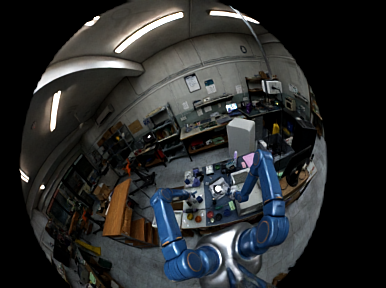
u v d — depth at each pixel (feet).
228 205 2.720
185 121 9.013
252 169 1.379
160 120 9.251
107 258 4.817
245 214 2.181
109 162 13.476
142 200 8.552
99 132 10.791
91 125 9.197
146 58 5.277
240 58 3.928
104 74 2.847
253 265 0.530
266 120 6.134
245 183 1.615
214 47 4.010
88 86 3.465
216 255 0.947
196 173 4.122
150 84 7.009
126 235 3.290
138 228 4.741
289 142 2.277
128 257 4.705
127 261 4.445
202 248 1.082
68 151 9.584
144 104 8.293
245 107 6.157
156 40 3.180
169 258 0.804
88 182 13.820
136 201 8.819
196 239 4.358
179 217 4.055
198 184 3.760
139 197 9.040
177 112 8.538
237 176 2.764
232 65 4.701
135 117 9.241
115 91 7.356
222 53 4.212
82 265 1.954
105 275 2.929
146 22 1.208
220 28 2.013
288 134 3.807
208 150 9.084
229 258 0.846
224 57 4.425
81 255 2.939
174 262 0.727
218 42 3.532
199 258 0.801
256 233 0.662
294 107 2.264
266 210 0.674
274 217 0.507
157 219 1.273
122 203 4.315
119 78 6.037
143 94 7.648
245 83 5.376
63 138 5.225
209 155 8.548
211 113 8.079
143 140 11.014
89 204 12.576
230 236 1.105
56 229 2.968
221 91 6.571
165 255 0.848
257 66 3.663
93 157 14.450
